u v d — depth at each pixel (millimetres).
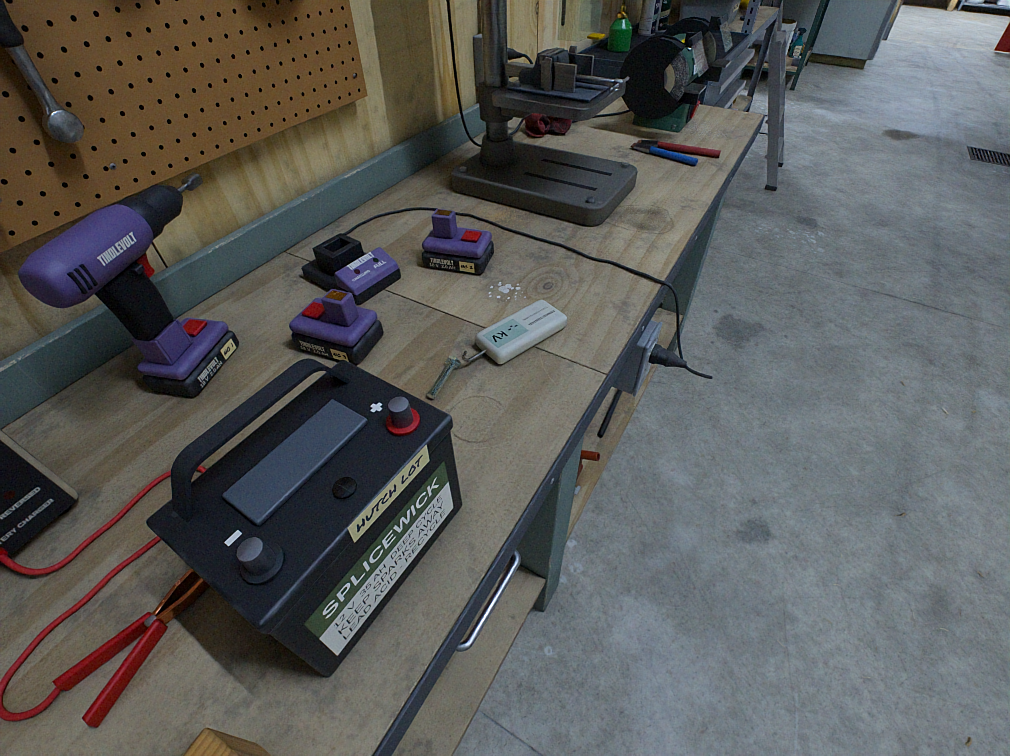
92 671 394
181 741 363
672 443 1642
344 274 735
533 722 1095
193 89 636
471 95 1216
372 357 666
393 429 382
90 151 563
